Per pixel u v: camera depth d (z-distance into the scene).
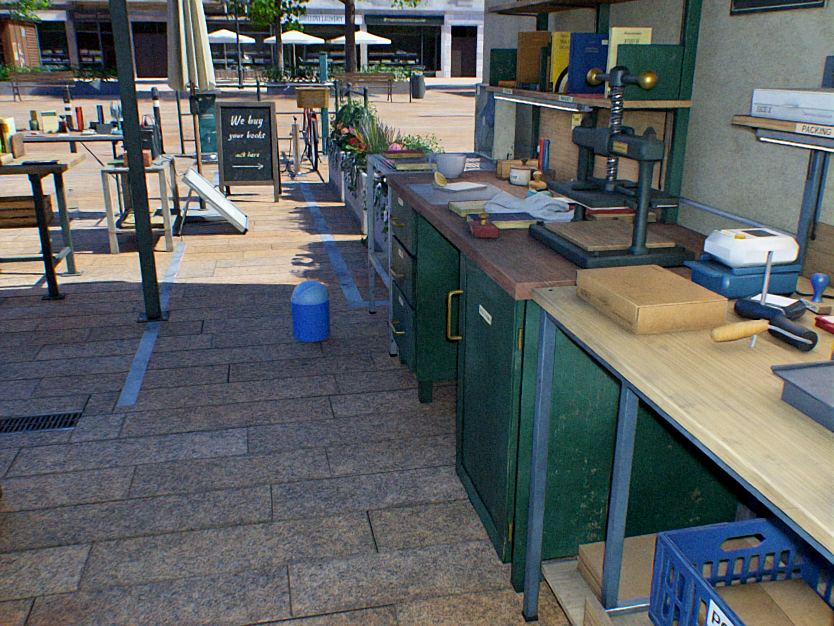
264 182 7.273
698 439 1.031
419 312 2.938
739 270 1.531
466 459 2.255
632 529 1.989
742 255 1.523
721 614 1.231
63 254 4.613
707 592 1.269
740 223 2.030
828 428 1.013
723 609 1.226
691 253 1.800
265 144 7.245
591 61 2.445
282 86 10.834
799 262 1.724
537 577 1.844
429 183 2.993
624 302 1.385
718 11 2.063
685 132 2.191
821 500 0.852
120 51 3.602
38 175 4.154
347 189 6.761
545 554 1.953
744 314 1.432
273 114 7.217
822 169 1.638
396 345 3.541
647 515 1.985
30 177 4.137
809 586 1.471
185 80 6.092
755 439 0.988
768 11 1.850
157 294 4.009
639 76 1.697
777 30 1.839
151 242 3.916
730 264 1.551
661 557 1.418
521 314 1.722
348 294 4.475
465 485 2.263
